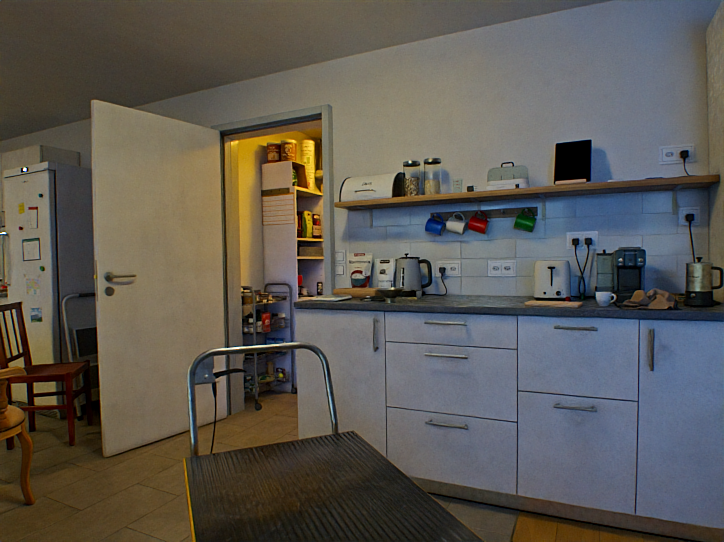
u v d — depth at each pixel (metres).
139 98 3.572
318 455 1.152
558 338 1.883
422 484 2.230
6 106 3.626
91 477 2.413
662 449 1.735
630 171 2.287
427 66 2.710
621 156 2.302
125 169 2.740
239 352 1.363
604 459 1.823
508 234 2.543
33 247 3.342
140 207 2.819
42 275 3.307
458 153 2.652
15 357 2.898
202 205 3.179
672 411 1.717
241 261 3.847
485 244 2.598
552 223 2.445
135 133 2.787
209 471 1.065
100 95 3.477
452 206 2.670
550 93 2.432
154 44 2.691
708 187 2.143
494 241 2.577
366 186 2.689
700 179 1.980
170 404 2.986
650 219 2.251
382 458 1.128
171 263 2.992
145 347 2.848
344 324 2.300
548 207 2.451
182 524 1.971
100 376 2.645
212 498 0.942
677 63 2.181
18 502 2.140
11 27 2.415
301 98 3.083
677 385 1.708
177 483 2.350
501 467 1.997
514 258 2.535
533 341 1.925
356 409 2.288
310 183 4.178
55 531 1.905
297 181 4.166
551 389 1.901
